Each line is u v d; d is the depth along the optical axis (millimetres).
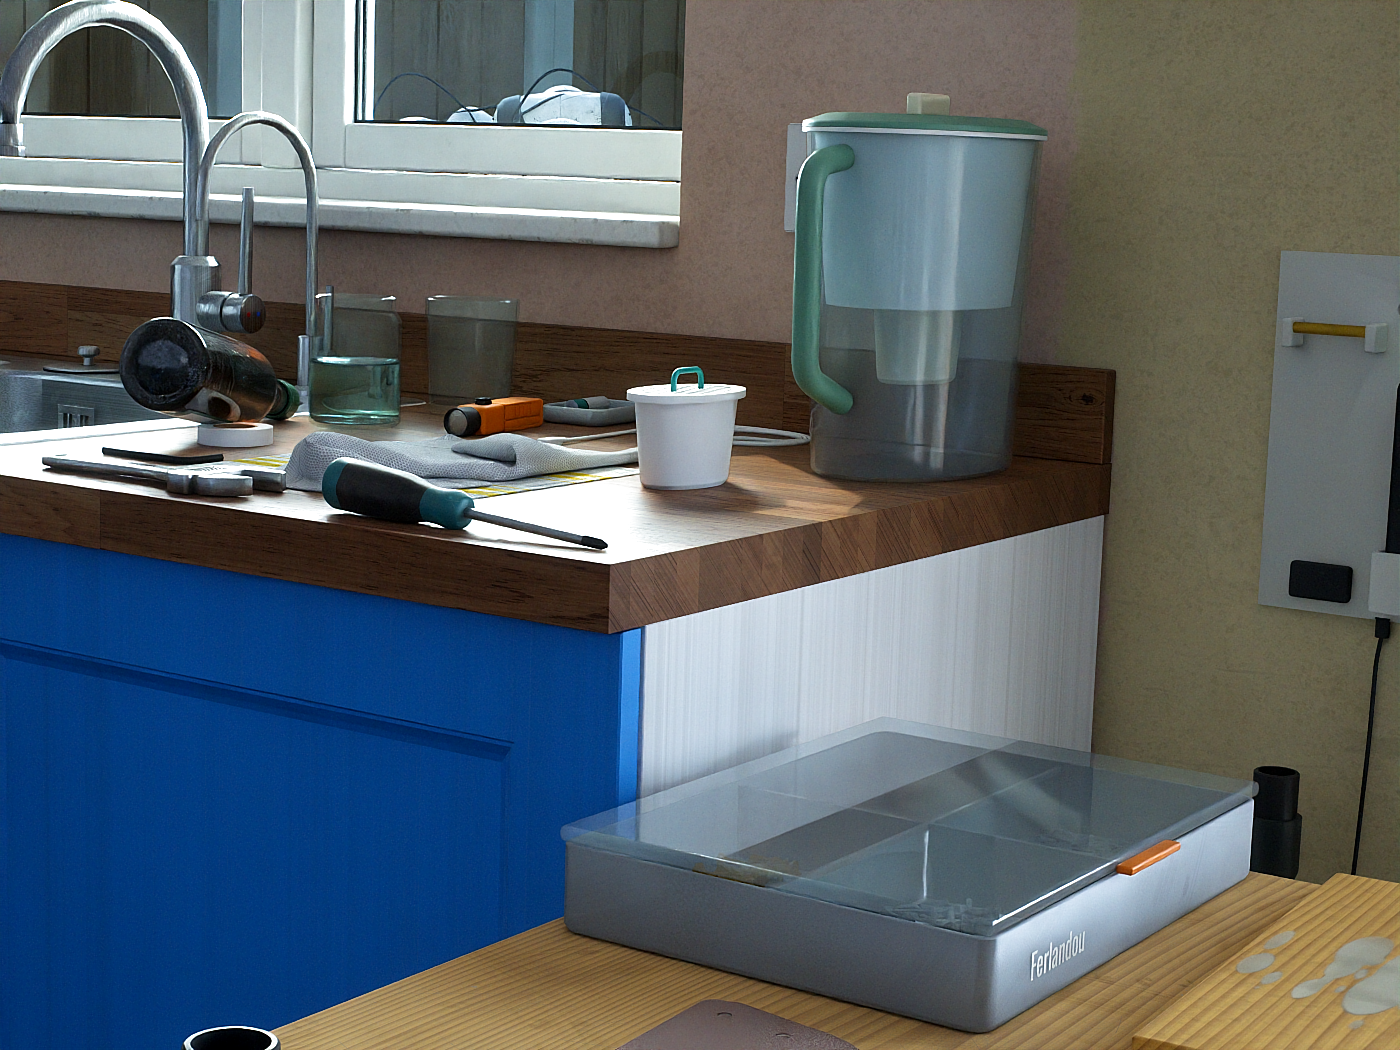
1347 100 1684
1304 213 1709
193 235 2145
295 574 1419
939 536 1595
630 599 1308
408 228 2133
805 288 1577
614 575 1293
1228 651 1776
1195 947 1214
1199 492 1775
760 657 1425
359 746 1436
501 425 1874
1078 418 1802
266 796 1484
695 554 1356
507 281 2115
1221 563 1772
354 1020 1074
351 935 1456
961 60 1847
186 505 1463
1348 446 1700
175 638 1502
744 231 1973
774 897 1130
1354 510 1703
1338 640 1728
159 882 1546
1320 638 1735
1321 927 1194
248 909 1503
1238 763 1780
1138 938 1209
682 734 1365
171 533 1473
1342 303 1692
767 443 1844
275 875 1487
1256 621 1761
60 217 2424
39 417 2225
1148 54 1762
